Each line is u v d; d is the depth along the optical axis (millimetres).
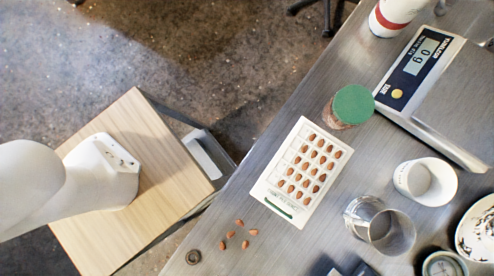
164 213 706
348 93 502
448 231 586
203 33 1634
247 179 627
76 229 718
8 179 343
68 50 1685
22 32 1719
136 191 712
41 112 1657
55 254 1566
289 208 606
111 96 1636
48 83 1673
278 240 609
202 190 705
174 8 1663
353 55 638
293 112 634
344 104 500
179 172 714
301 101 636
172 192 710
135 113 738
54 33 1703
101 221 715
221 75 1601
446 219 589
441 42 582
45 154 387
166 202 708
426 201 553
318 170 609
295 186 609
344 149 606
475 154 533
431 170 586
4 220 360
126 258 702
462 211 588
